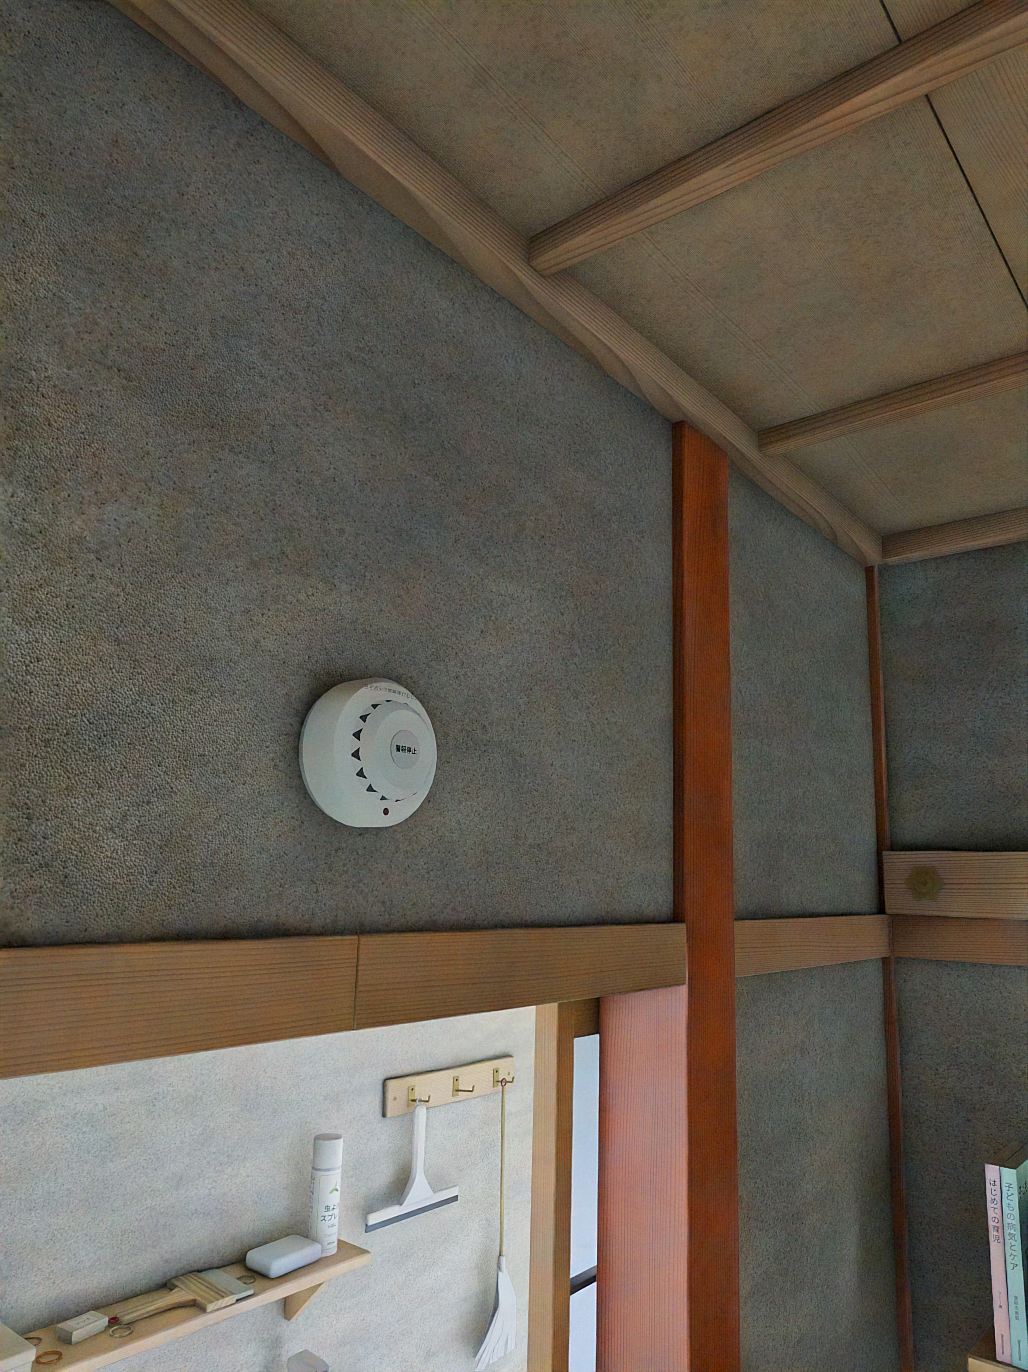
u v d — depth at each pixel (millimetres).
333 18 602
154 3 551
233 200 609
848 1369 1153
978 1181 1267
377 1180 1818
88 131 535
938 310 889
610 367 930
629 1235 915
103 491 521
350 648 648
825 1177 1156
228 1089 1593
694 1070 914
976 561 1400
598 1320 921
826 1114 1176
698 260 827
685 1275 872
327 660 631
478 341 790
